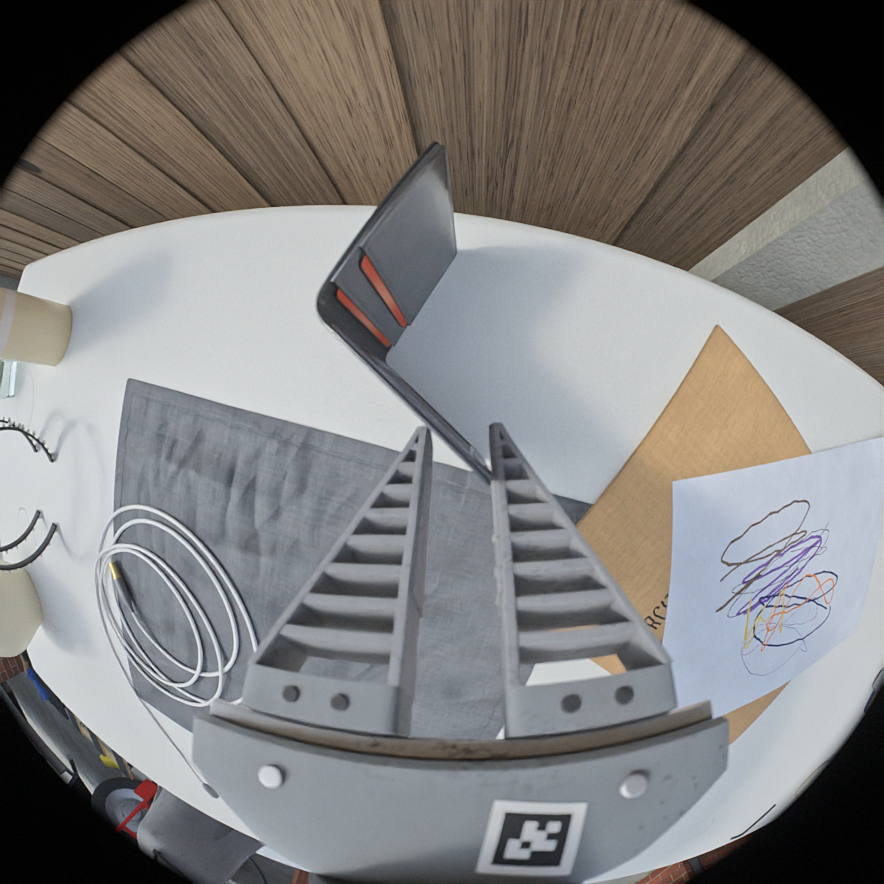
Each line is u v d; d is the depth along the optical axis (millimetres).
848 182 75
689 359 190
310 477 210
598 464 197
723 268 251
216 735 59
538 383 199
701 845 186
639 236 298
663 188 215
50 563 245
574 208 287
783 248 174
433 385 204
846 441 176
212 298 215
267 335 212
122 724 246
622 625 78
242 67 136
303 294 209
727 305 186
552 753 61
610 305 194
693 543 188
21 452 247
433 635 206
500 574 95
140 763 249
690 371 187
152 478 221
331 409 209
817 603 176
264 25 101
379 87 172
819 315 260
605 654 89
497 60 138
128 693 239
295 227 209
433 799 50
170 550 222
